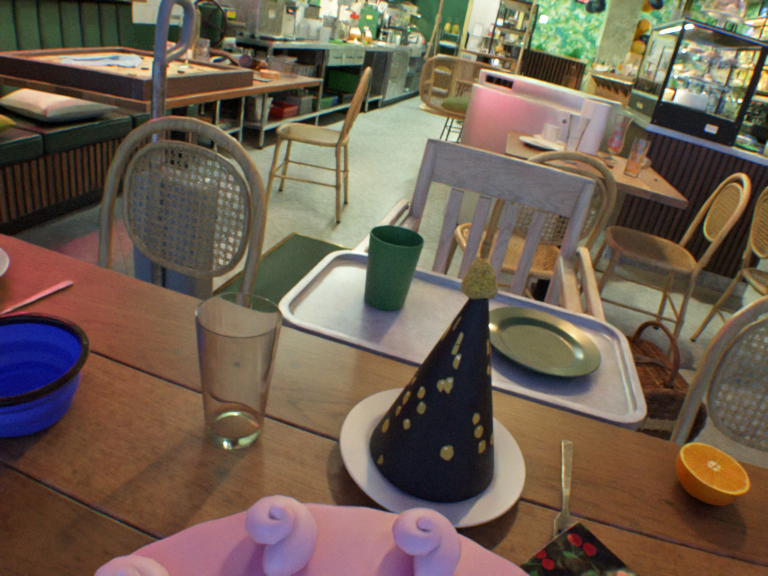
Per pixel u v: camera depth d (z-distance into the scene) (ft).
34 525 1.065
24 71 5.460
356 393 1.723
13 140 6.552
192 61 7.314
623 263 11.096
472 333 1.247
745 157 9.581
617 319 8.488
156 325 1.839
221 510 1.223
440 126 22.897
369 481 1.330
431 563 0.534
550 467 1.570
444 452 1.300
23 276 1.940
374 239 2.200
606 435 1.757
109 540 1.083
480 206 3.582
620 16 22.819
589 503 1.460
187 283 4.405
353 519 0.606
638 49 23.151
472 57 42.284
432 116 25.270
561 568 1.227
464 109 14.475
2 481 1.140
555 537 1.311
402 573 0.551
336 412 1.622
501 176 3.519
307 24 16.323
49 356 1.487
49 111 7.197
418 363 1.962
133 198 3.407
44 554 1.012
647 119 10.119
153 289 2.048
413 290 2.570
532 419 1.768
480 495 1.373
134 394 1.510
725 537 1.408
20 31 7.601
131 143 3.242
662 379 5.281
